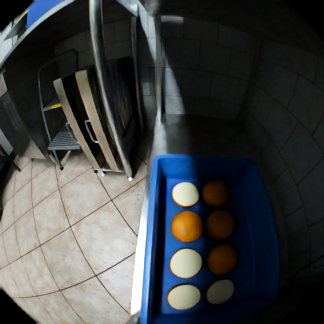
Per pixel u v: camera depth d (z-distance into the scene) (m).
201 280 0.246
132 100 0.804
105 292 0.309
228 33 0.391
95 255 0.435
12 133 0.451
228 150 0.606
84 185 0.694
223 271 0.226
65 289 0.257
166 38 0.488
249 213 0.371
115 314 0.223
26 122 0.433
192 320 0.120
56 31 0.202
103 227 0.537
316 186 0.194
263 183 0.335
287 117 0.363
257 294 0.140
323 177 0.161
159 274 0.269
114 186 0.697
